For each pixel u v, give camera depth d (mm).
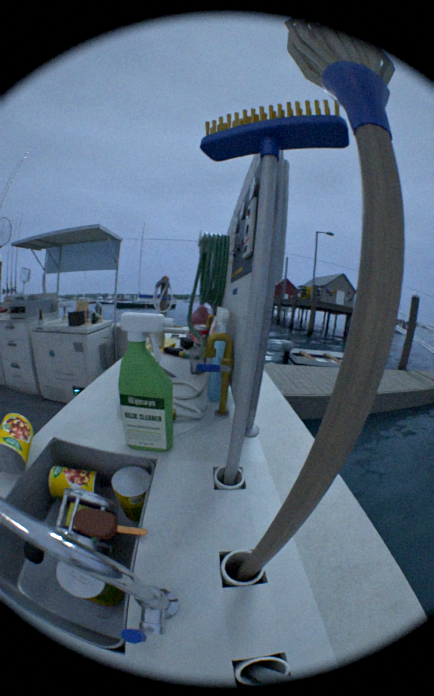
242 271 522
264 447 518
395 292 67
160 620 56
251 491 291
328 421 94
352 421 84
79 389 1656
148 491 264
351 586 124
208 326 924
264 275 247
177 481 298
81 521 173
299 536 254
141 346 320
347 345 89
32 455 245
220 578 140
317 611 76
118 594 115
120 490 272
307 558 205
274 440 550
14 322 1398
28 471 210
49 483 243
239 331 532
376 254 68
